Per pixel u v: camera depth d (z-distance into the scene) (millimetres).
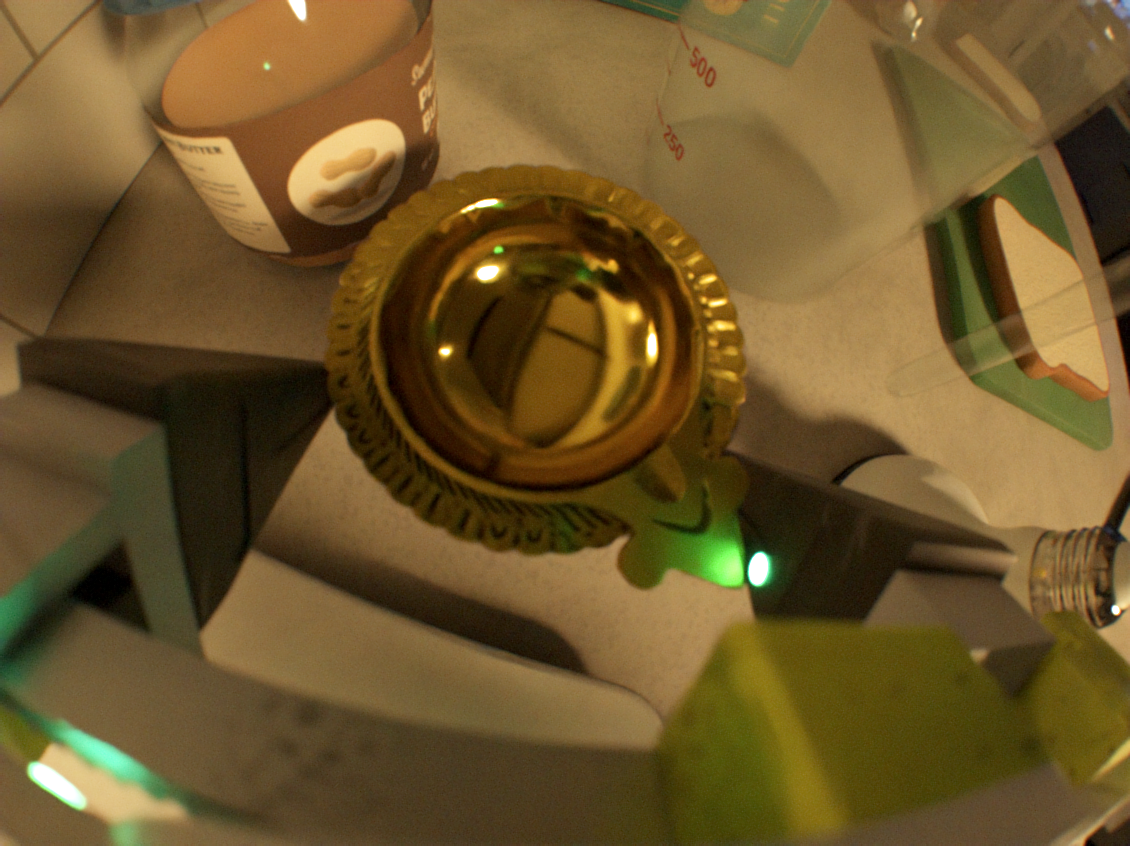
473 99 176
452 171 164
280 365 68
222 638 100
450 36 186
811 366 166
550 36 194
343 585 125
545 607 133
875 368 172
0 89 64
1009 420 181
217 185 96
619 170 175
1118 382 219
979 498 167
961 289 183
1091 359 179
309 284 145
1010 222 190
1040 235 197
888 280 186
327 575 125
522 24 194
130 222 140
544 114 178
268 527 125
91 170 119
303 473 131
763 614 73
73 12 74
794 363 165
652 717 112
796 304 172
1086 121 1262
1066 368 170
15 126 77
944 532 52
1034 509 172
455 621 128
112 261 135
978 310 181
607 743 109
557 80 185
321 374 79
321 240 125
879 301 181
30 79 73
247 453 57
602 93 187
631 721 111
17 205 91
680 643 135
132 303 133
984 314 182
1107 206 1208
